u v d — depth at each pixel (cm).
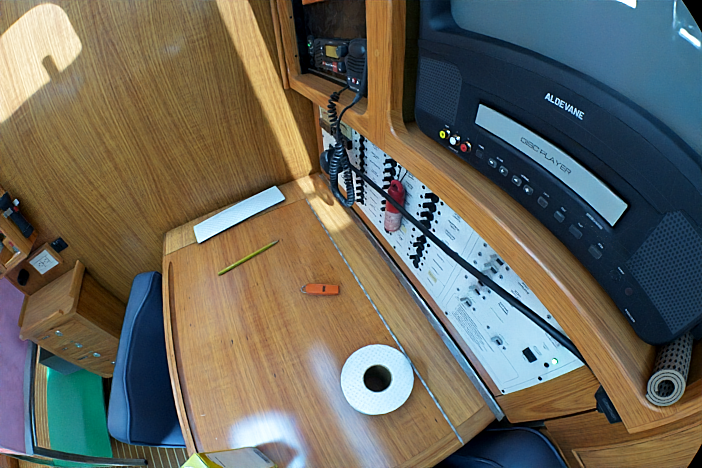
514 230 17.3
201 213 69.9
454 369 38.5
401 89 24.6
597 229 11.2
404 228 44.6
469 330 35.6
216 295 52.2
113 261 62.8
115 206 53.1
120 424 29.6
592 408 14.1
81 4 17.1
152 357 48.1
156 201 59.5
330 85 44.4
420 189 35.7
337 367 41.1
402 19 18.4
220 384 39.2
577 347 12.5
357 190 58.1
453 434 30.8
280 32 44.5
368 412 27.8
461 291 34.8
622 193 8.7
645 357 7.7
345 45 33.2
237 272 56.1
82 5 17.4
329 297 50.6
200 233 63.1
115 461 53.5
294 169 75.2
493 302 28.6
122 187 51.3
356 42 27.4
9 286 40.4
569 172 12.1
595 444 12.1
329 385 39.0
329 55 39.0
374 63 23.9
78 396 70.9
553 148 12.7
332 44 36.4
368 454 30.5
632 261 8.8
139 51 33.2
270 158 68.9
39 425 59.5
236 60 46.0
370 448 31.2
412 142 26.7
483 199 19.9
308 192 73.2
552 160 13.2
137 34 30.3
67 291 48.2
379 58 22.7
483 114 17.3
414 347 42.3
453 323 39.7
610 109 7.5
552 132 12.3
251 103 55.3
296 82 49.9
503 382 29.8
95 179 45.2
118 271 66.0
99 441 58.2
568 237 13.9
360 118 32.4
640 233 7.9
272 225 65.3
